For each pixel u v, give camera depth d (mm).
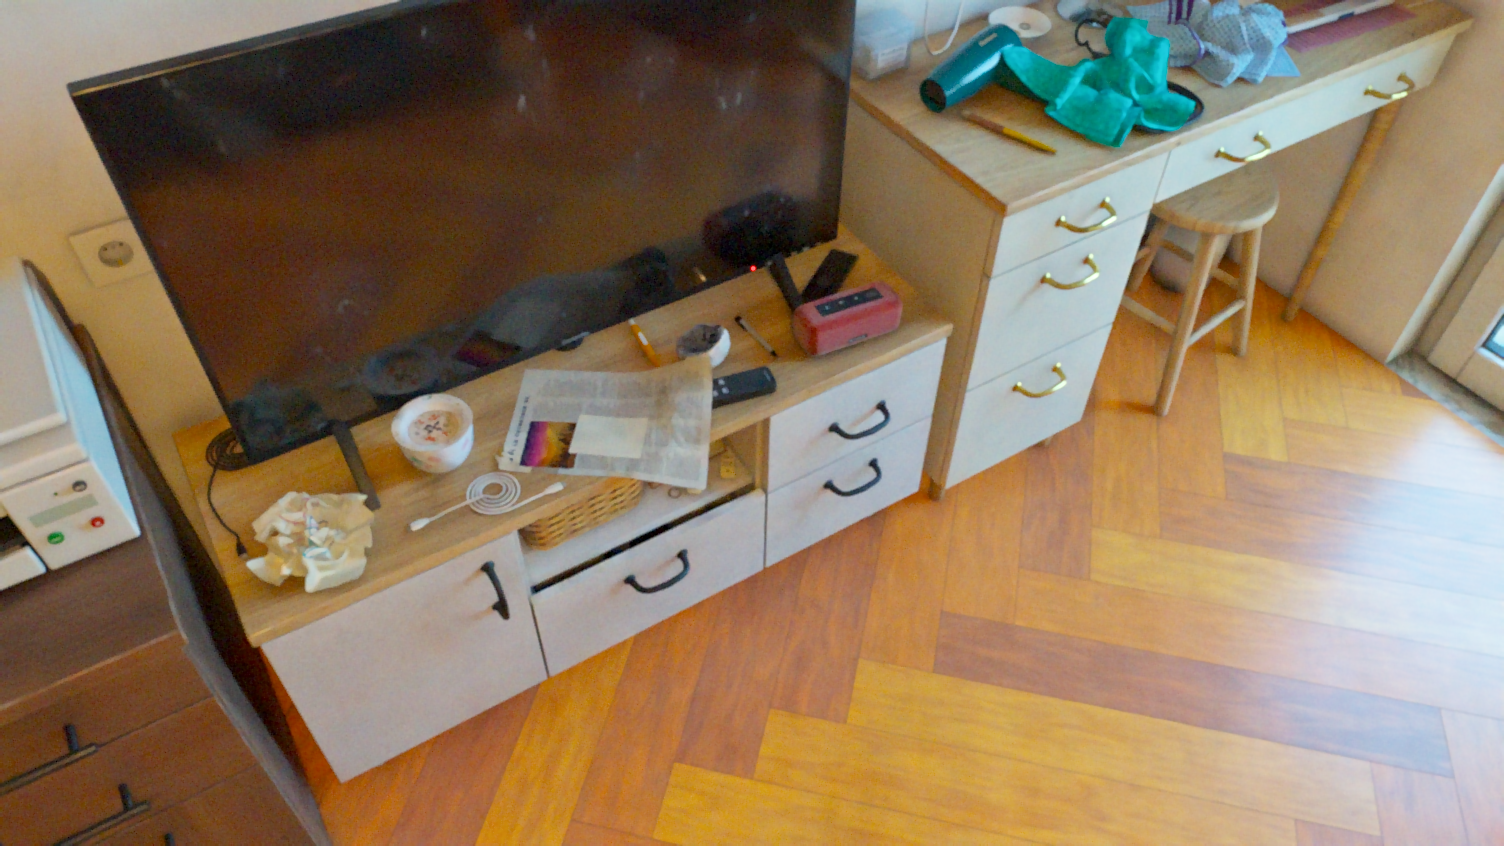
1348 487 2261
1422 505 2231
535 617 1695
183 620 1240
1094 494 2239
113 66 1289
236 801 1369
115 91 1104
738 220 1693
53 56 1249
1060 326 1957
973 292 1790
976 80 1770
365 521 1490
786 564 2111
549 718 1886
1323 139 2422
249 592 1431
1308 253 2566
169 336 1544
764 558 1962
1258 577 2105
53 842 1238
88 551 1173
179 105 1145
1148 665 1972
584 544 1723
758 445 1757
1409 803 1803
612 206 1542
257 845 1453
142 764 1236
